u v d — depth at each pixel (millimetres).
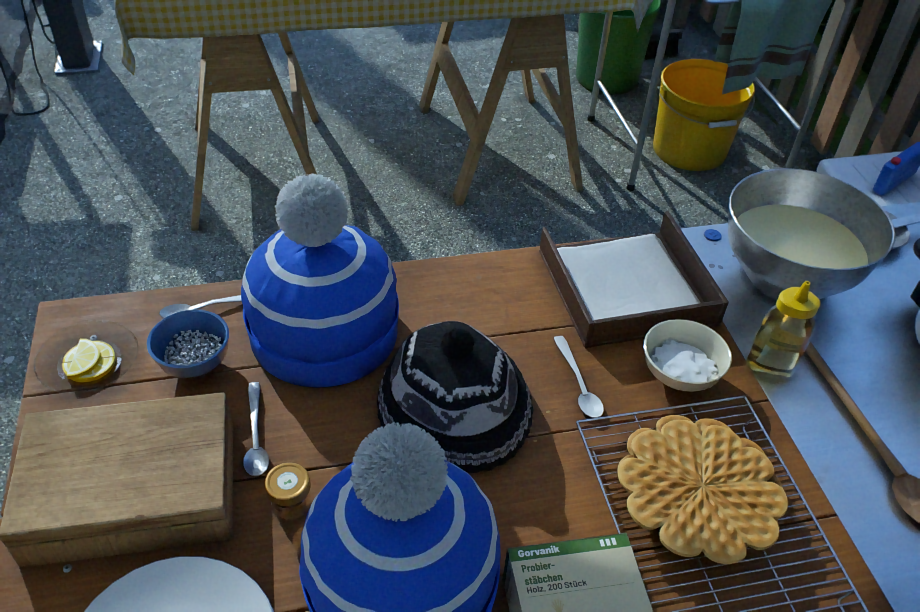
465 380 943
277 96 2322
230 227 2599
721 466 930
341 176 2799
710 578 858
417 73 3275
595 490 952
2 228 2557
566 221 2678
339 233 981
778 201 1224
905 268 1234
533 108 3131
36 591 846
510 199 2746
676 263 1216
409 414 965
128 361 1059
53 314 1110
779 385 1068
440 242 2586
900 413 1044
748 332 1131
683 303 1153
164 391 1028
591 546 835
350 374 1035
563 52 2400
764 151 2990
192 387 1033
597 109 3142
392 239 2587
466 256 1219
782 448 1002
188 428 915
